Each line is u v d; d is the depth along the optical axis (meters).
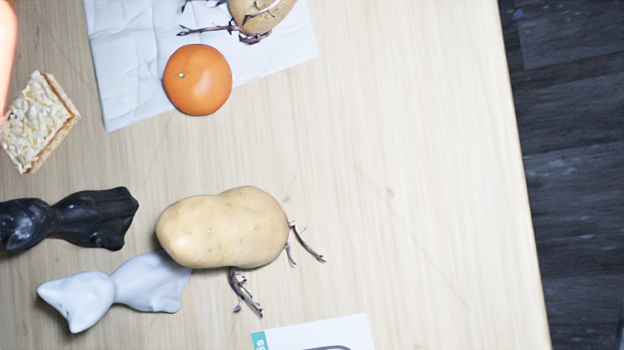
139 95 0.429
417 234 0.339
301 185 0.372
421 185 0.339
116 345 0.433
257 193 0.316
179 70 0.370
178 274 0.390
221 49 0.400
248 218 0.293
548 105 1.097
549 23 1.100
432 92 0.338
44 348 0.464
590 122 1.066
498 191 0.321
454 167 0.331
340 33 0.363
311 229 0.368
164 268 0.377
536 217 1.101
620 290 1.038
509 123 0.319
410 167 0.342
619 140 1.045
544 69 1.102
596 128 1.062
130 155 0.432
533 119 1.108
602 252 1.052
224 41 0.399
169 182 0.416
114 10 0.442
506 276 0.318
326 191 0.364
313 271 0.367
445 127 0.334
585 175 1.067
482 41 0.327
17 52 0.487
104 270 0.440
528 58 1.115
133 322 0.427
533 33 1.112
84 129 0.453
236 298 0.390
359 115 0.356
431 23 0.339
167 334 0.413
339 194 0.361
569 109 1.082
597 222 1.057
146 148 0.426
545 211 1.094
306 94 0.372
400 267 0.343
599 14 1.065
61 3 0.467
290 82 0.377
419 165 0.340
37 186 0.473
